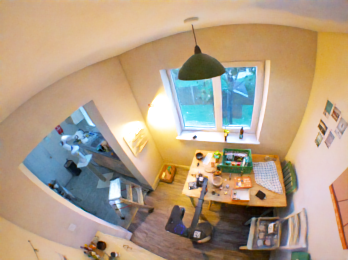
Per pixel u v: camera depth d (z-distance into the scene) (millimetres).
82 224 927
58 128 2823
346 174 276
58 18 105
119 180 1800
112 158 2092
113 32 370
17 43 73
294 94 910
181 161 2422
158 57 1249
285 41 664
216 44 965
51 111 759
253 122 1479
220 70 574
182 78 635
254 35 772
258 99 1265
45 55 206
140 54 1287
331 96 477
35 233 418
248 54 907
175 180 2414
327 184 455
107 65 1264
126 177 2743
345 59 238
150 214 1925
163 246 1427
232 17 517
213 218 1637
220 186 1352
